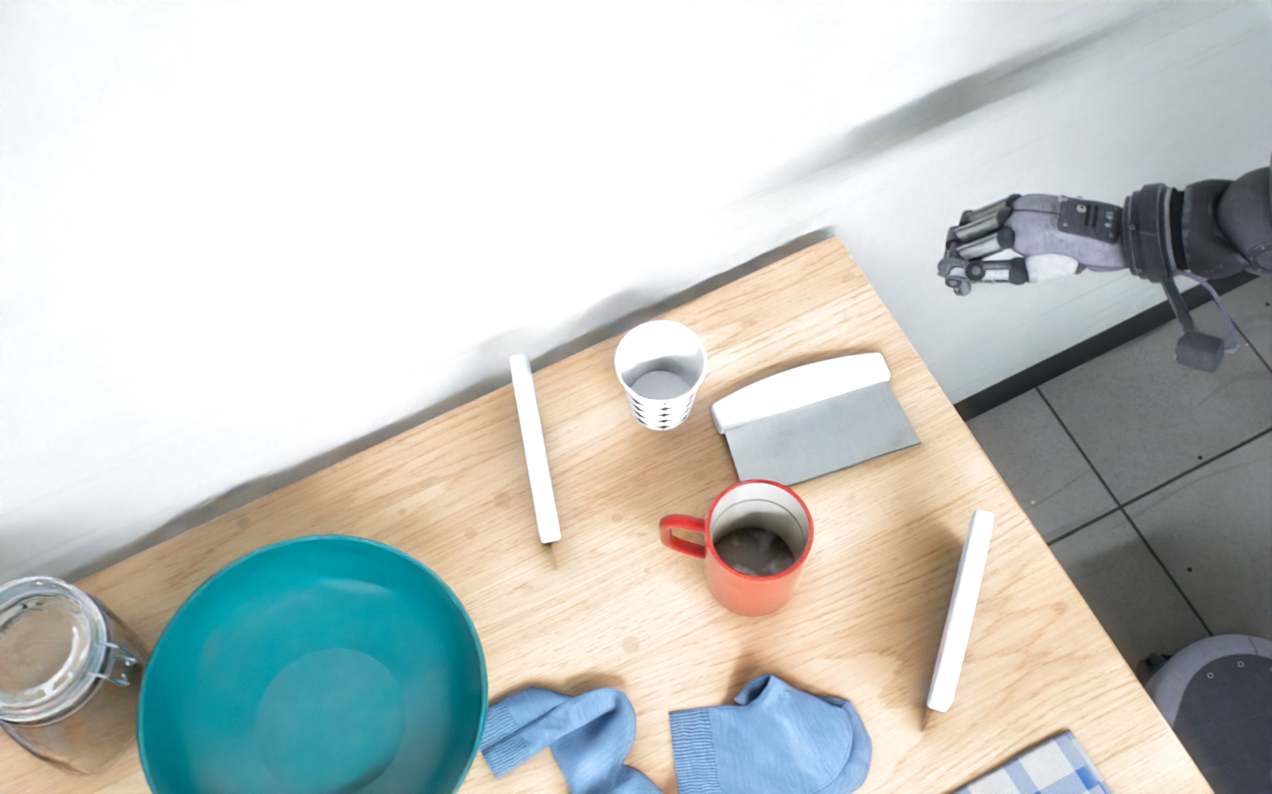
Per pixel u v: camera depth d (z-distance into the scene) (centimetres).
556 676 116.6
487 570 120.4
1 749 114.6
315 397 118.7
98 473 112.8
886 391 126.1
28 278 90.9
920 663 116.7
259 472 124.4
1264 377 209.5
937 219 147.0
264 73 86.0
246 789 111.5
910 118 127.3
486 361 127.2
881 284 153.7
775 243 134.6
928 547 120.9
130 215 90.6
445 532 121.9
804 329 129.7
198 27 80.7
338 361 115.9
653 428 125.3
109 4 76.6
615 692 114.0
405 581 115.3
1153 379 209.5
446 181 103.1
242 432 117.8
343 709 114.8
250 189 93.9
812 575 120.0
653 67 103.6
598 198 114.2
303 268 103.6
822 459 123.5
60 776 113.6
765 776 112.8
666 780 113.0
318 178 96.2
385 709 114.8
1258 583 196.4
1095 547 198.8
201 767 111.1
